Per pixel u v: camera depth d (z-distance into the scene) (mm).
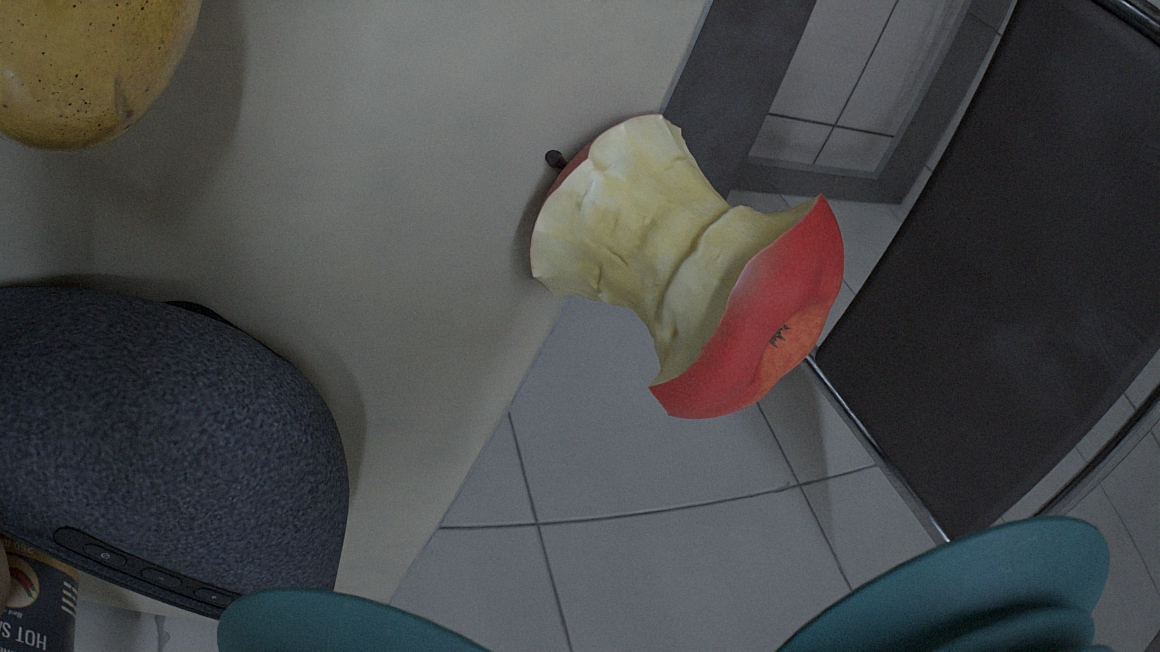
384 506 270
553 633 413
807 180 1230
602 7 169
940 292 393
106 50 99
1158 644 244
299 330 205
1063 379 289
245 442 151
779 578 483
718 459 611
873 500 579
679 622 435
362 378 221
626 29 173
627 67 179
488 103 177
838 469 617
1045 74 335
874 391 429
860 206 1195
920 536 532
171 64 115
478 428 247
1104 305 274
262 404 159
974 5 1142
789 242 130
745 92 555
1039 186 333
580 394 657
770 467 610
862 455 640
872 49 1168
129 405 139
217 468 145
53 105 99
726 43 528
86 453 130
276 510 155
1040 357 309
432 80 171
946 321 384
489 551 474
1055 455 278
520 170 189
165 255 183
